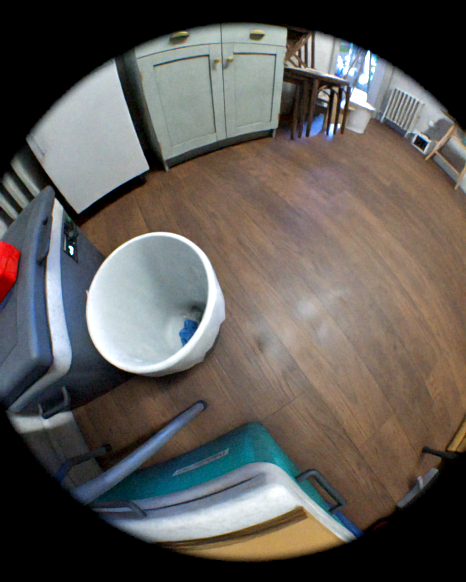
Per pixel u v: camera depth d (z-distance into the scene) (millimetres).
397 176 991
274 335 597
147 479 288
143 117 678
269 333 599
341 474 410
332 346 582
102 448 387
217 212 777
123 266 349
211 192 826
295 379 546
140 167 741
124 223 769
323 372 552
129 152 637
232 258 694
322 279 667
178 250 360
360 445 449
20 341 157
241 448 304
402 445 423
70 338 271
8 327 161
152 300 482
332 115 1055
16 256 200
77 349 279
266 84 652
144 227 754
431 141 1137
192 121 707
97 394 457
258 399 525
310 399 522
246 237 728
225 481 187
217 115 734
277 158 947
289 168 909
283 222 759
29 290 195
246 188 836
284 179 868
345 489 379
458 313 613
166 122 640
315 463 437
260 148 991
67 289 329
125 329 375
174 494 181
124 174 715
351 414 496
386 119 1562
